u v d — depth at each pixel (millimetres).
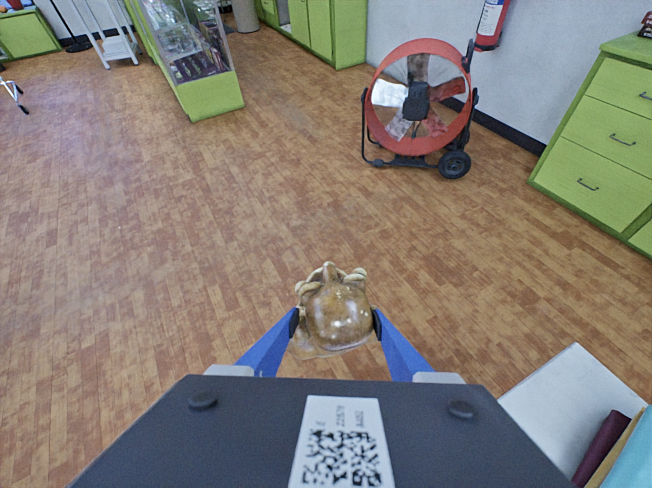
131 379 1379
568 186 1806
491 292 1548
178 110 3036
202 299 1625
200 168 2385
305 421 61
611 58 1410
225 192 2180
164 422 60
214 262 1780
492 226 1827
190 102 2740
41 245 1954
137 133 2793
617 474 383
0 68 4031
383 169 2239
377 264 1701
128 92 3385
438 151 2339
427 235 1813
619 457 400
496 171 2147
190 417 62
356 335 173
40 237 2001
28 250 1932
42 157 2629
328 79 3286
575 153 1701
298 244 1829
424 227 1854
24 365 1451
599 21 1640
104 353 1466
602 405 507
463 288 1572
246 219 1992
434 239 1790
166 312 1588
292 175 2259
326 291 181
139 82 3546
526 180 2069
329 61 3533
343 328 171
